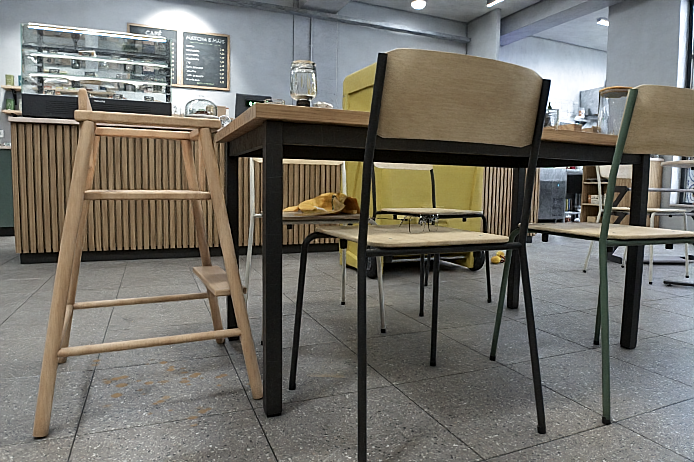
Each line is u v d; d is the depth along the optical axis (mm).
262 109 1019
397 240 961
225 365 1442
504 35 6992
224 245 1180
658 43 5266
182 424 1077
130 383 1291
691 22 5065
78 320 1868
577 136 1393
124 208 3300
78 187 1030
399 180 2833
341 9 6406
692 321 1986
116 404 1164
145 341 1096
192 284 2598
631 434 1052
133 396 1212
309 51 6270
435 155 1945
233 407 1169
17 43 4979
